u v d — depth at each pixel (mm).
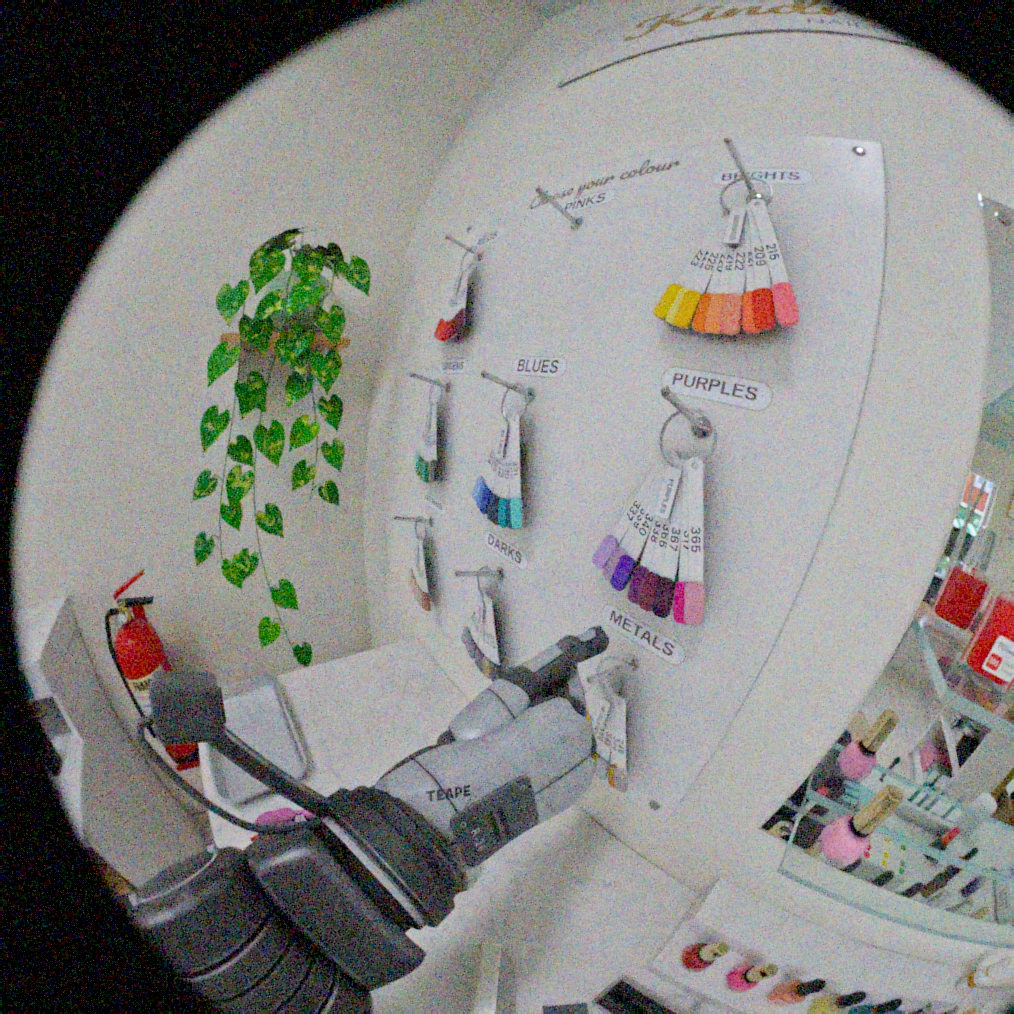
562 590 343
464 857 103
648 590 256
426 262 497
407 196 469
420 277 513
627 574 268
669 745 293
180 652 435
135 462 252
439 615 529
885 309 153
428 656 624
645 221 221
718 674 255
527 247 306
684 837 322
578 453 305
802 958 183
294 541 672
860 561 200
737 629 241
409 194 468
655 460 261
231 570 381
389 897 66
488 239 346
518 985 177
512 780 126
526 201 296
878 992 105
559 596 346
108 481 191
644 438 263
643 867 349
